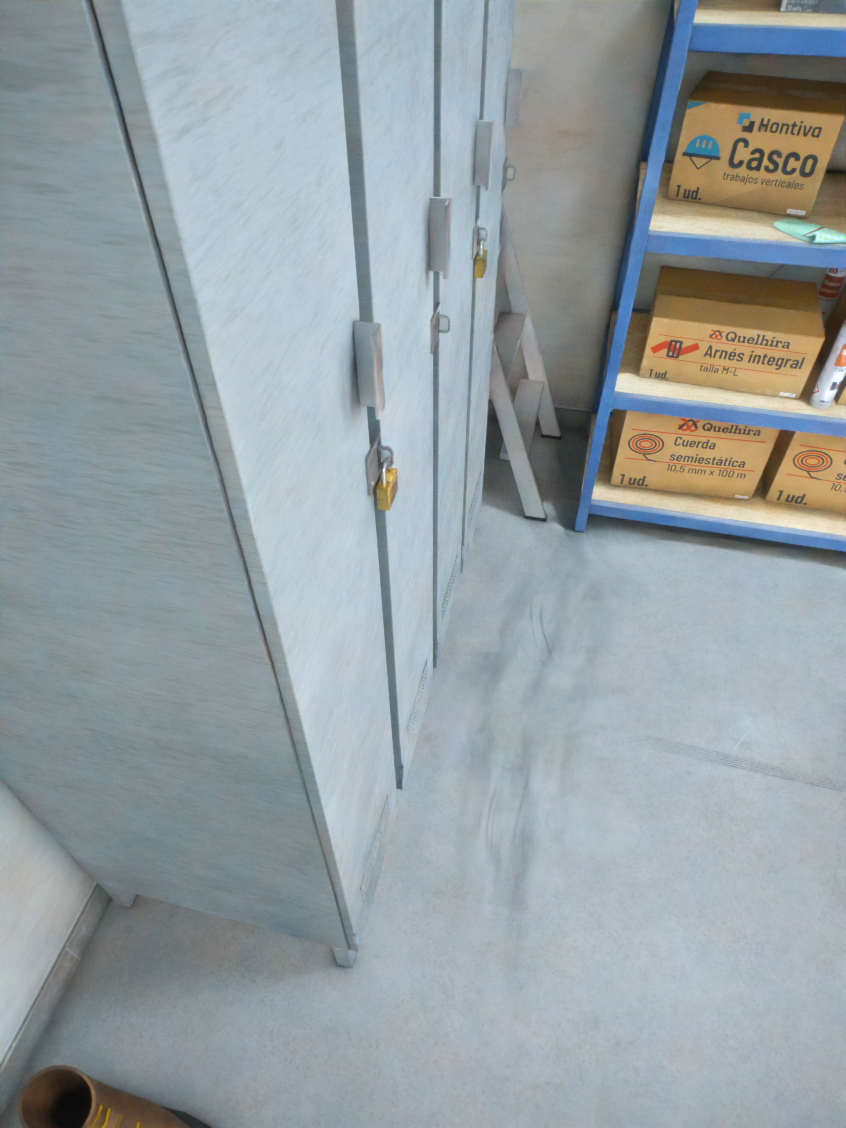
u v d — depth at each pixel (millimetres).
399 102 689
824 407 1759
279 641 617
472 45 960
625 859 1491
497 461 2397
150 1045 1280
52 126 342
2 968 1163
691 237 1511
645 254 2042
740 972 1345
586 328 2240
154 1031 1295
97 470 511
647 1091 1223
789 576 2024
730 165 1559
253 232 444
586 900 1437
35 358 449
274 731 733
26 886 1188
